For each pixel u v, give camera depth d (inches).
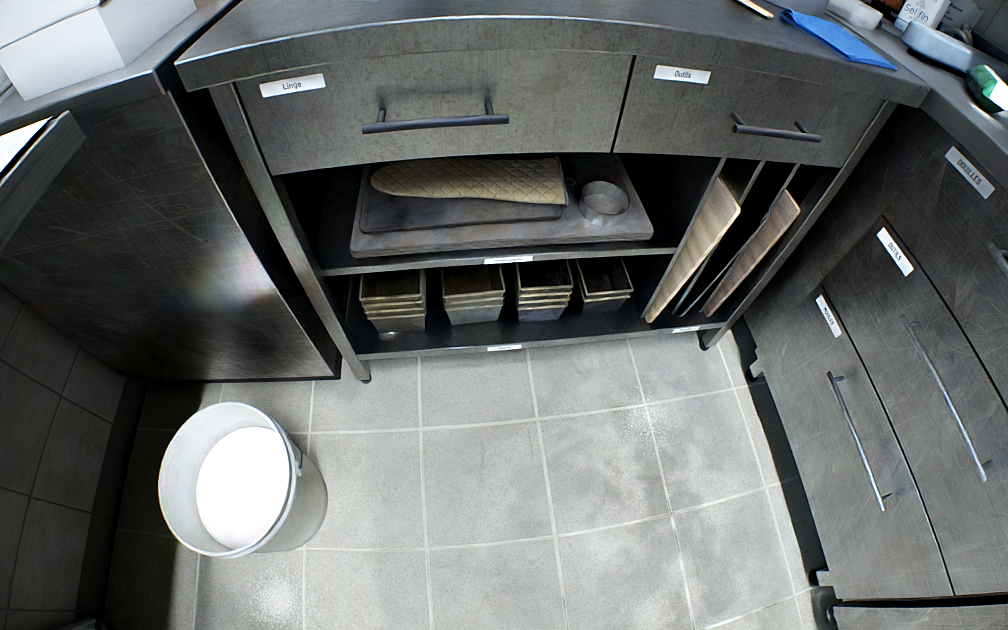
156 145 16.56
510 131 20.16
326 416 40.70
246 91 16.14
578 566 32.88
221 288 26.45
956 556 15.69
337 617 29.50
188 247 22.71
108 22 12.03
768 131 18.72
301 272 27.20
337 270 29.88
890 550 20.93
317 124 18.36
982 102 15.78
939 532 17.30
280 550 29.95
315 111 17.76
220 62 13.73
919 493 19.45
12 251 19.55
